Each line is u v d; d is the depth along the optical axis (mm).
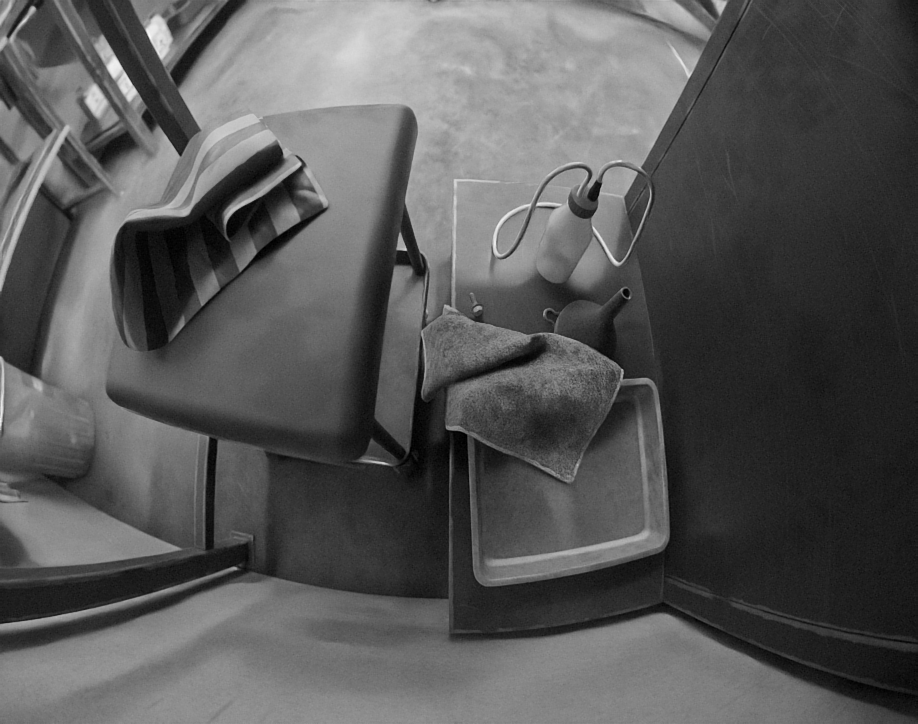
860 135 105
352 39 1012
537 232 542
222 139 241
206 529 448
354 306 253
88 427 576
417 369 540
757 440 266
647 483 434
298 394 233
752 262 275
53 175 637
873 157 98
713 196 329
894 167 79
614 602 396
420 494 622
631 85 983
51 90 458
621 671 276
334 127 304
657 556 413
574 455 443
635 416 463
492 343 456
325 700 235
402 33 1019
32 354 643
